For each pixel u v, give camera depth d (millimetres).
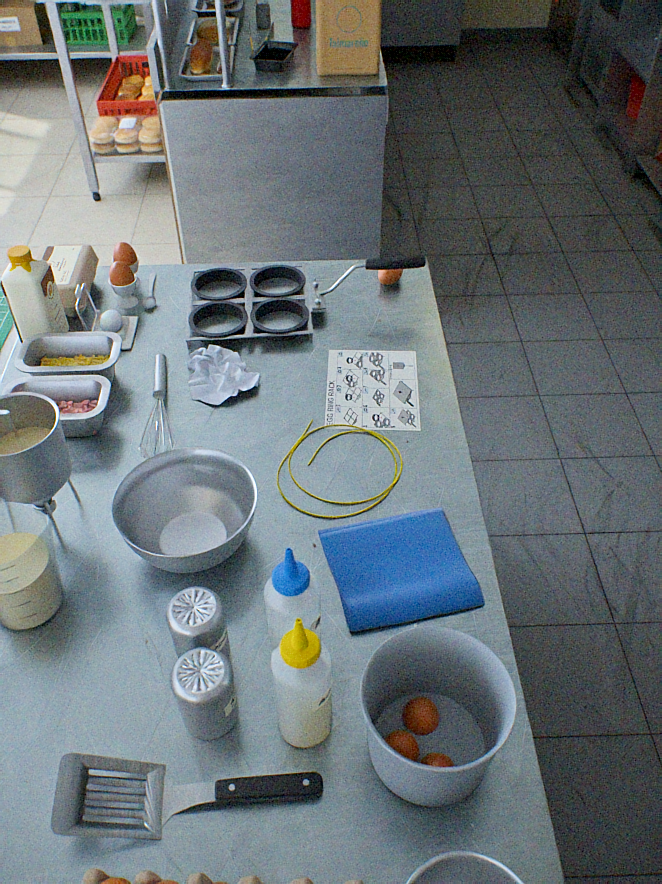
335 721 961
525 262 3310
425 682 967
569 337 2947
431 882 806
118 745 943
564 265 3291
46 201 3725
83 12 4705
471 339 2945
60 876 842
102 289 1620
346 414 1346
